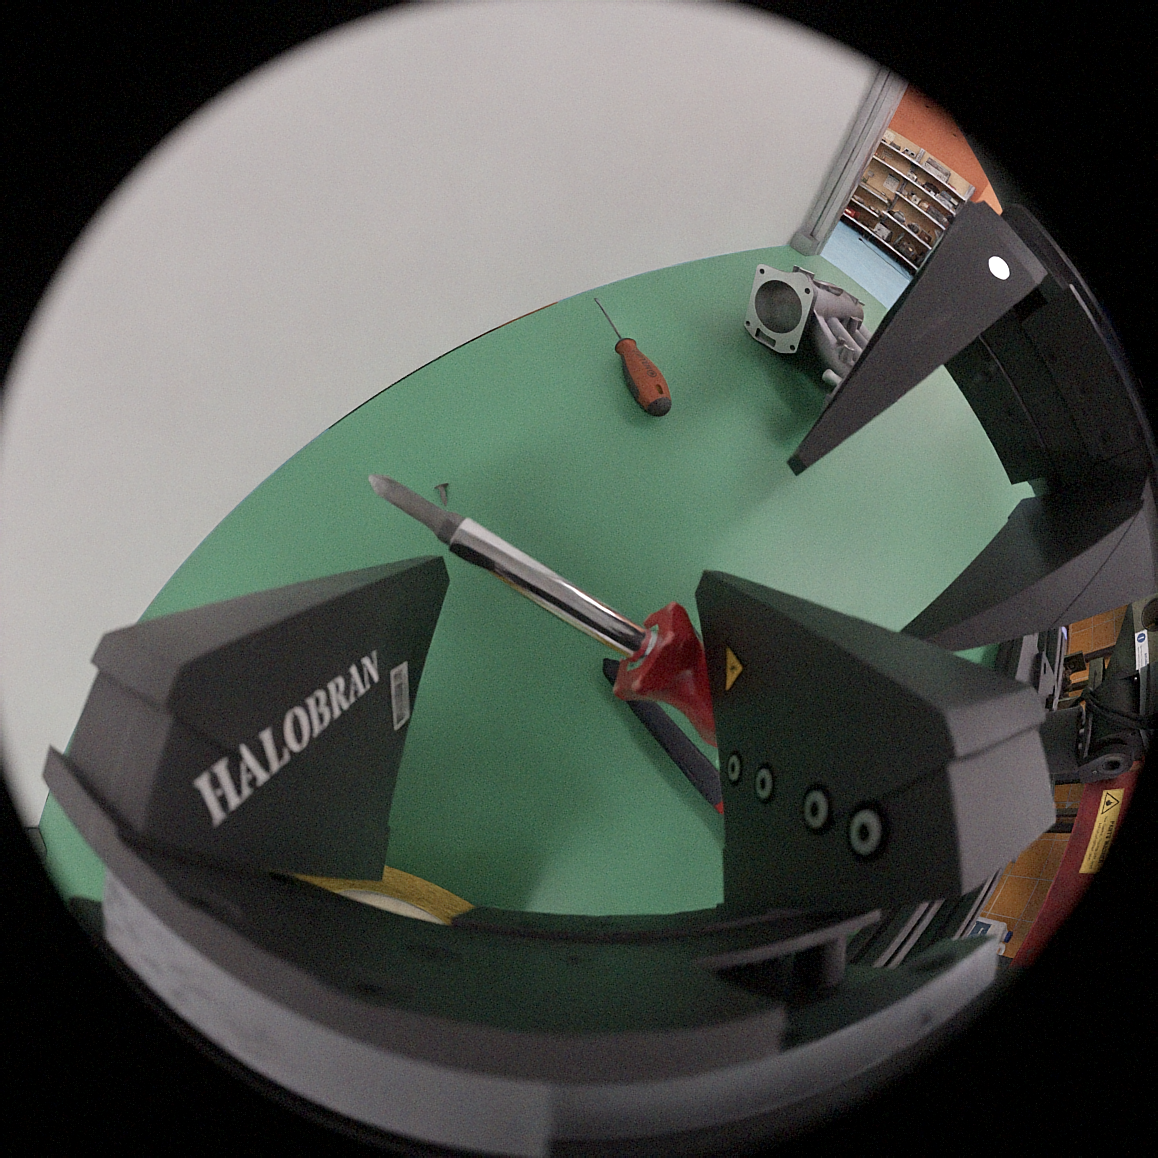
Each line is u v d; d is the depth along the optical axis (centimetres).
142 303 7.3
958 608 7.6
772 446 28.3
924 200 183.3
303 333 17.5
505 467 25.4
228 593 20.9
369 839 6.4
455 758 19.8
